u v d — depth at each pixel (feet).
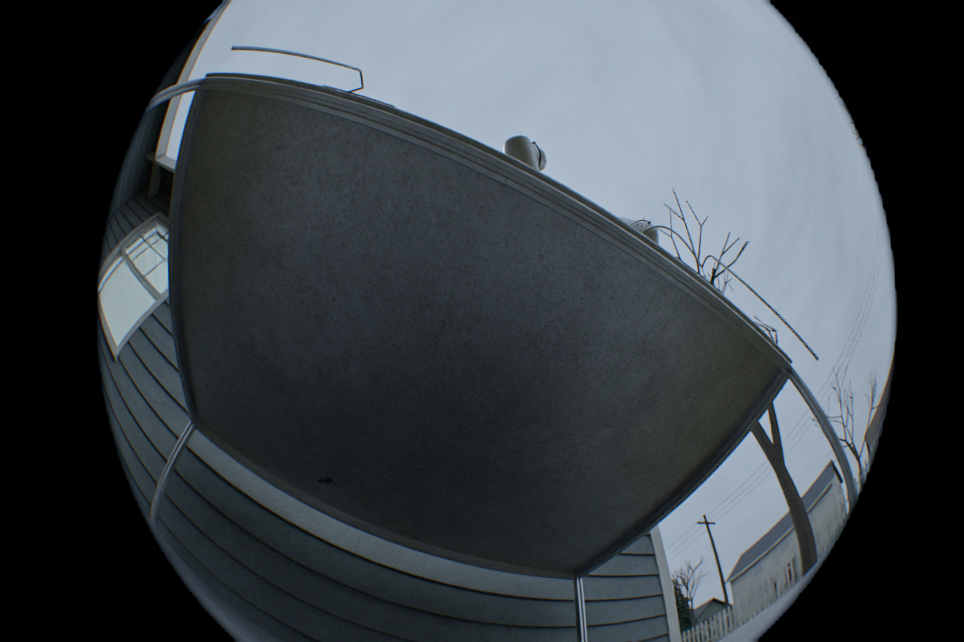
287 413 2.840
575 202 1.885
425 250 2.139
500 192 1.976
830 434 1.583
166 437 2.795
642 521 3.549
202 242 2.072
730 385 2.593
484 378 2.554
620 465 3.005
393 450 2.951
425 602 3.449
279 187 1.928
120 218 3.930
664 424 2.772
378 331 2.401
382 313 2.338
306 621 2.329
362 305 2.314
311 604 2.590
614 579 4.852
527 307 2.297
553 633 3.606
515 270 2.187
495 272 2.196
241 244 2.100
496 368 2.512
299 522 3.494
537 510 3.332
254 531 2.930
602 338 2.389
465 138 1.836
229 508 2.911
